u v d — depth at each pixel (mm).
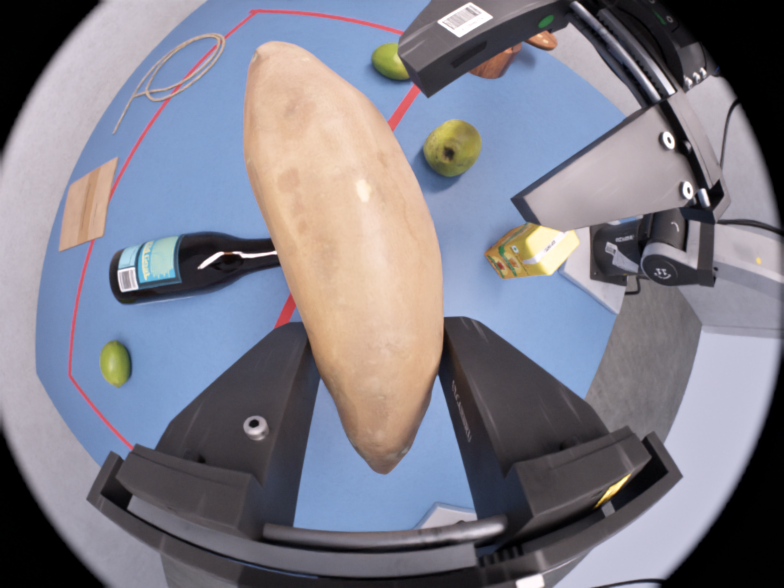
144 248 233
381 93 326
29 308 280
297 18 321
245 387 74
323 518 311
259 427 57
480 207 329
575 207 67
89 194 292
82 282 293
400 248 82
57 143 233
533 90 340
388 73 300
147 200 305
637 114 54
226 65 314
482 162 331
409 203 88
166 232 307
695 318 1388
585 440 50
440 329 97
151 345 303
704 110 274
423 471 320
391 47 271
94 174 292
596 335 336
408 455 319
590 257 320
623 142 54
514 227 331
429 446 321
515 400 67
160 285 237
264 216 93
